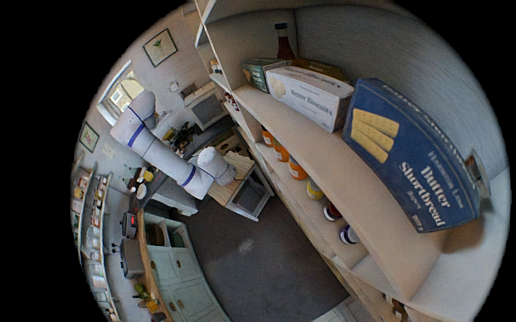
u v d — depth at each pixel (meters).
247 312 1.194
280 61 0.191
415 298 0.088
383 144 0.121
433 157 0.068
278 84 0.196
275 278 1.345
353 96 0.112
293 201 0.768
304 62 0.222
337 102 0.135
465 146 0.075
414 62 0.071
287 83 0.176
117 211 0.637
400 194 0.133
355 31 0.099
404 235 0.129
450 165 0.052
